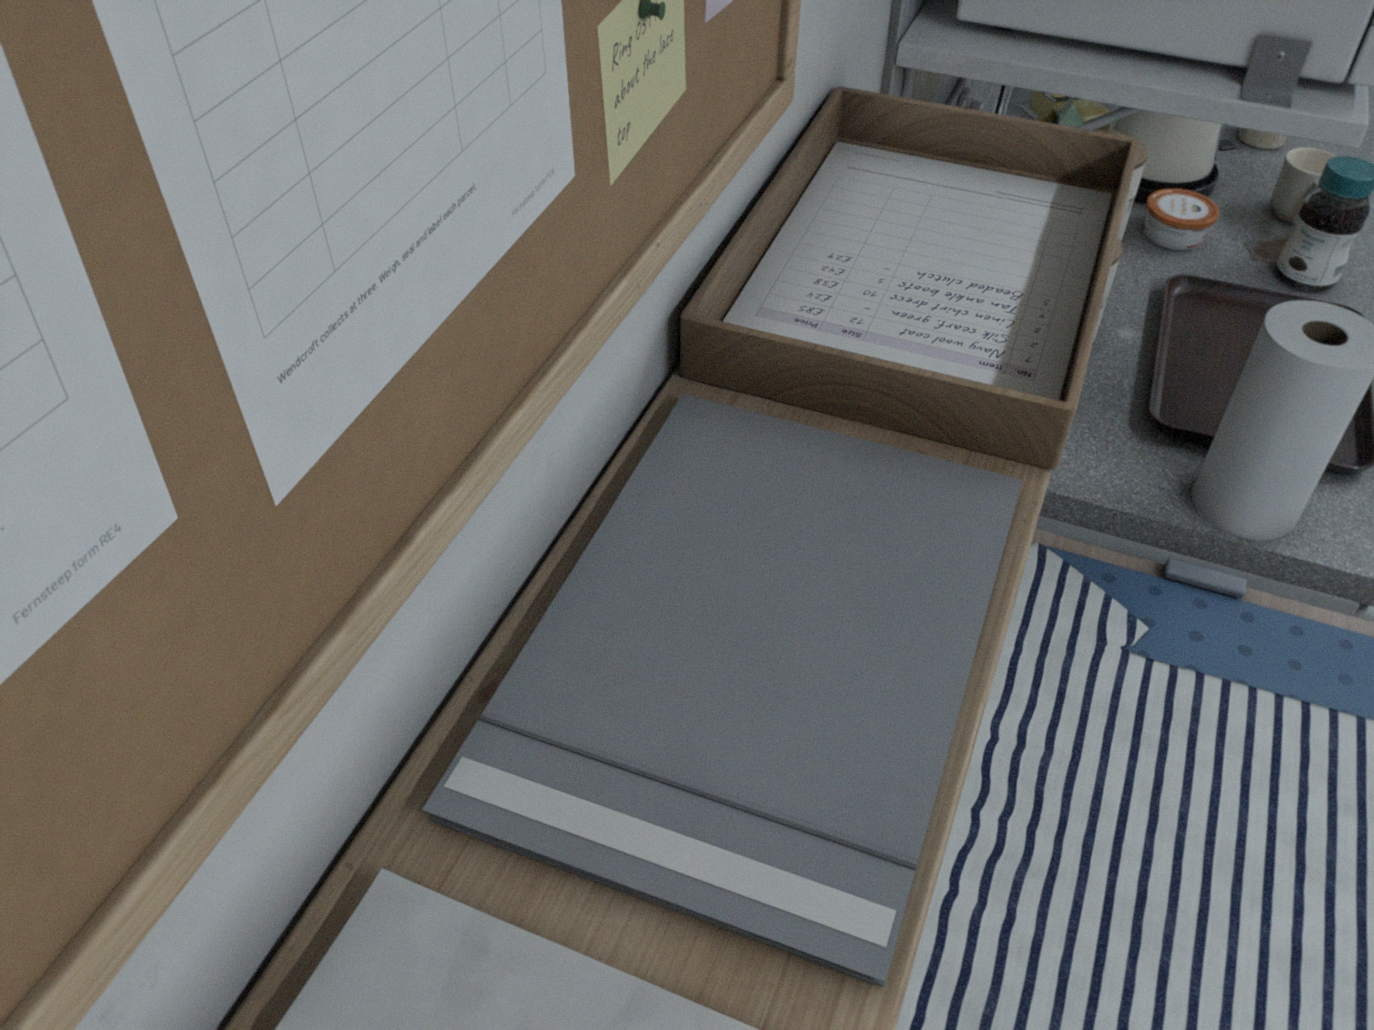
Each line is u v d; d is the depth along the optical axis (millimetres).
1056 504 1313
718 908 460
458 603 536
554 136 470
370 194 365
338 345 371
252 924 443
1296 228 1574
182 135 286
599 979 439
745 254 764
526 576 603
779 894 464
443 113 390
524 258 477
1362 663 1144
